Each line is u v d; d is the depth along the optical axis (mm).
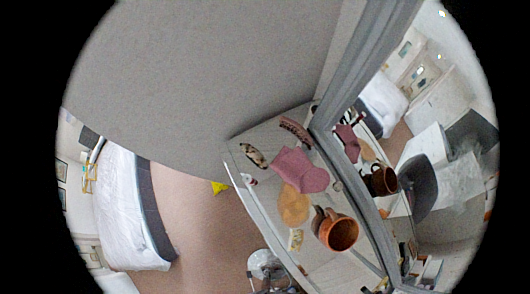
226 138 420
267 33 172
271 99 371
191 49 129
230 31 138
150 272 611
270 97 360
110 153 562
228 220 1013
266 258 876
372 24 78
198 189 1093
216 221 1003
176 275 711
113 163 531
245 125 418
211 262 851
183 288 647
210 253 886
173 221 961
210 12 89
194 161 415
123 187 553
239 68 221
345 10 136
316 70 339
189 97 208
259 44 190
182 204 1033
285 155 354
